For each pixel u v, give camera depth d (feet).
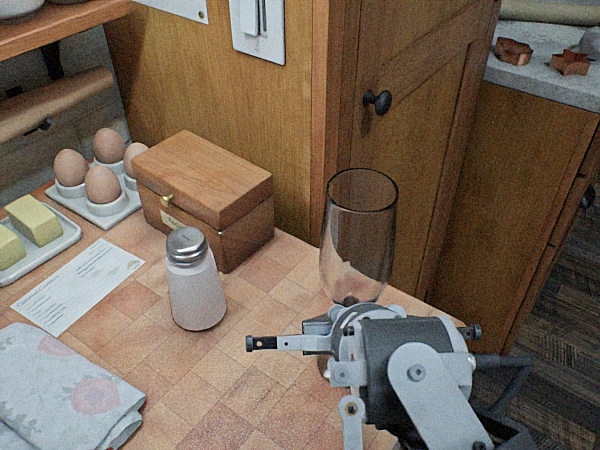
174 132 2.515
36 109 2.076
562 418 4.743
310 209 2.222
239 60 1.990
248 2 1.766
